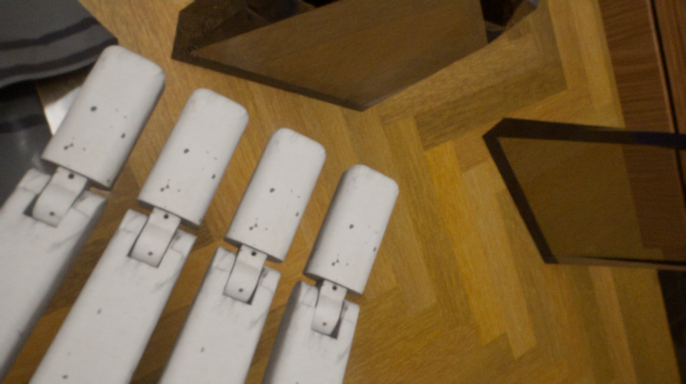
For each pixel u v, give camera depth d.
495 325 0.383
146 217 0.112
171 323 0.276
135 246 0.108
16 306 0.092
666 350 0.484
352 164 0.324
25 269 0.095
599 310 0.438
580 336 0.427
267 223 0.116
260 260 0.116
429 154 0.351
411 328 0.348
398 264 0.342
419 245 0.349
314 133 0.311
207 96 0.117
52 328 0.250
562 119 0.410
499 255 0.383
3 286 0.092
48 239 0.099
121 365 0.094
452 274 0.363
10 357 0.092
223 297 0.108
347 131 0.322
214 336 0.103
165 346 0.274
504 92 0.381
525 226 0.395
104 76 0.110
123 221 0.108
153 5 0.267
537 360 0.405
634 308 0.460
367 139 0.328
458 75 0.361
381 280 0.336
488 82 0.374
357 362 0.329
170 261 0.107
